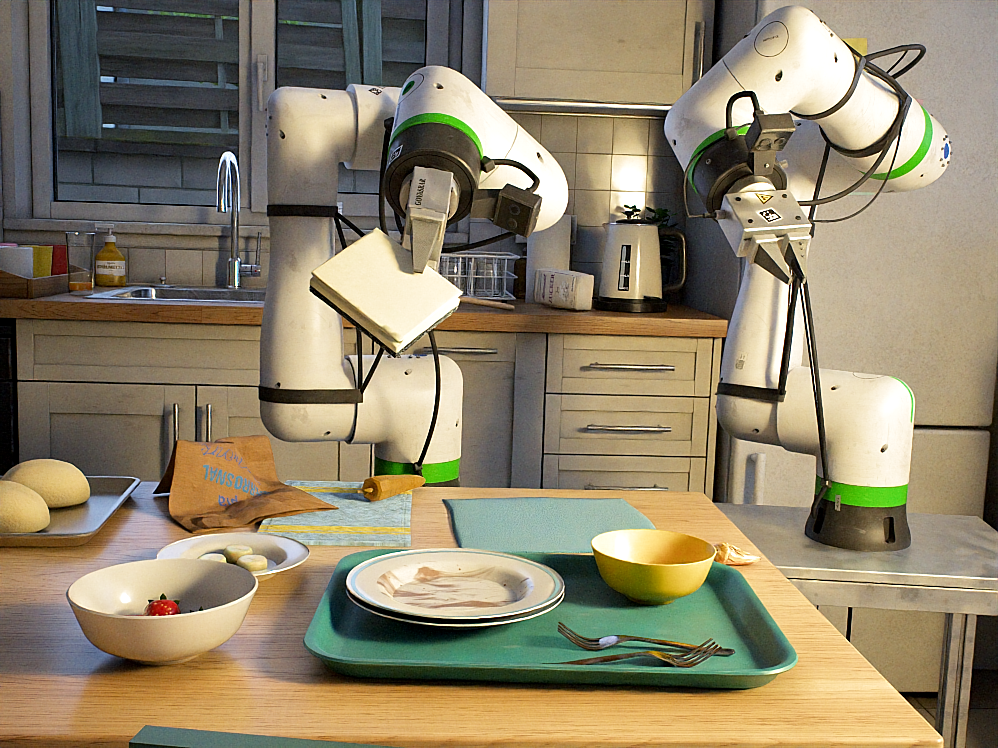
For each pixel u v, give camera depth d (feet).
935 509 8.621
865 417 5.420
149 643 2.824
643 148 10.302
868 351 8.421
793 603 3.615
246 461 4.885
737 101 4.485
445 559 3.651
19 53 10.069
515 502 4.759
